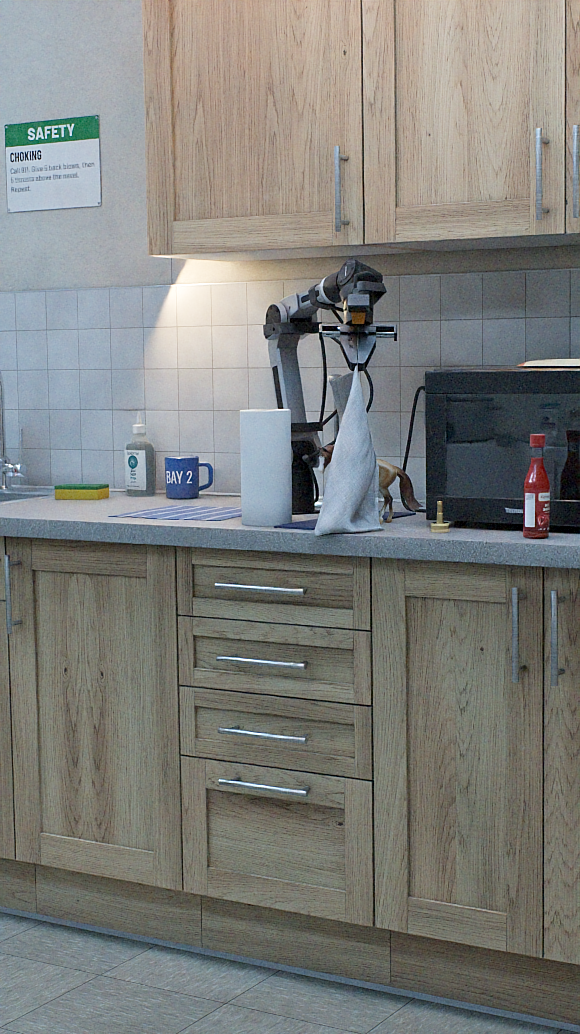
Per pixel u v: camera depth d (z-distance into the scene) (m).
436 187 3.290
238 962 3.455
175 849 3.439
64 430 4.229
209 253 3.594
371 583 3.149
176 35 3.570
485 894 3.088
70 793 3.581
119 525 3.385
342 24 3.354
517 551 2.938
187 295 3.998
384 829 3.177
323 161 3.415
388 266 3.719
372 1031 3.094
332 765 3.224
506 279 3.571
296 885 3.293
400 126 3.318
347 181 3.382
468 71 3.232
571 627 2.942
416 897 3.163
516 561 2.941
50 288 4.217
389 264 3.718
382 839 3.181
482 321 3.608
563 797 2.980
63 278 4.193
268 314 3.499
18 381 4.292
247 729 3.328
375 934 3.285
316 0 3.389
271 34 3.450
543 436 2.975
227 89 3.517
